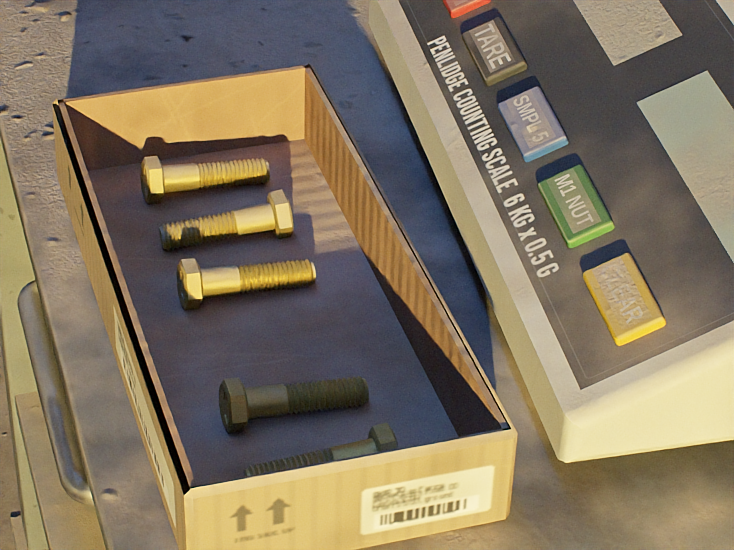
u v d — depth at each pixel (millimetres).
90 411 601
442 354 593
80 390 609
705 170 611
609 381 563
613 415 559
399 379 611
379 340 627
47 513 1564
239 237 669
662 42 666
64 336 630
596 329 579
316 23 797
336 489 538
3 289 1611
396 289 631
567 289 596
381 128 734
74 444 747
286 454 582
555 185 628
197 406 598
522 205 632
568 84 669
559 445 568
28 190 696
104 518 564
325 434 590
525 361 596
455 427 592
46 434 1640
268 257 661
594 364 569
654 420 564
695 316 568
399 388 608
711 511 572
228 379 587
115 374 616
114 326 611
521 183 640
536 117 657
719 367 557
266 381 609
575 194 621
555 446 573
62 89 751
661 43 666
